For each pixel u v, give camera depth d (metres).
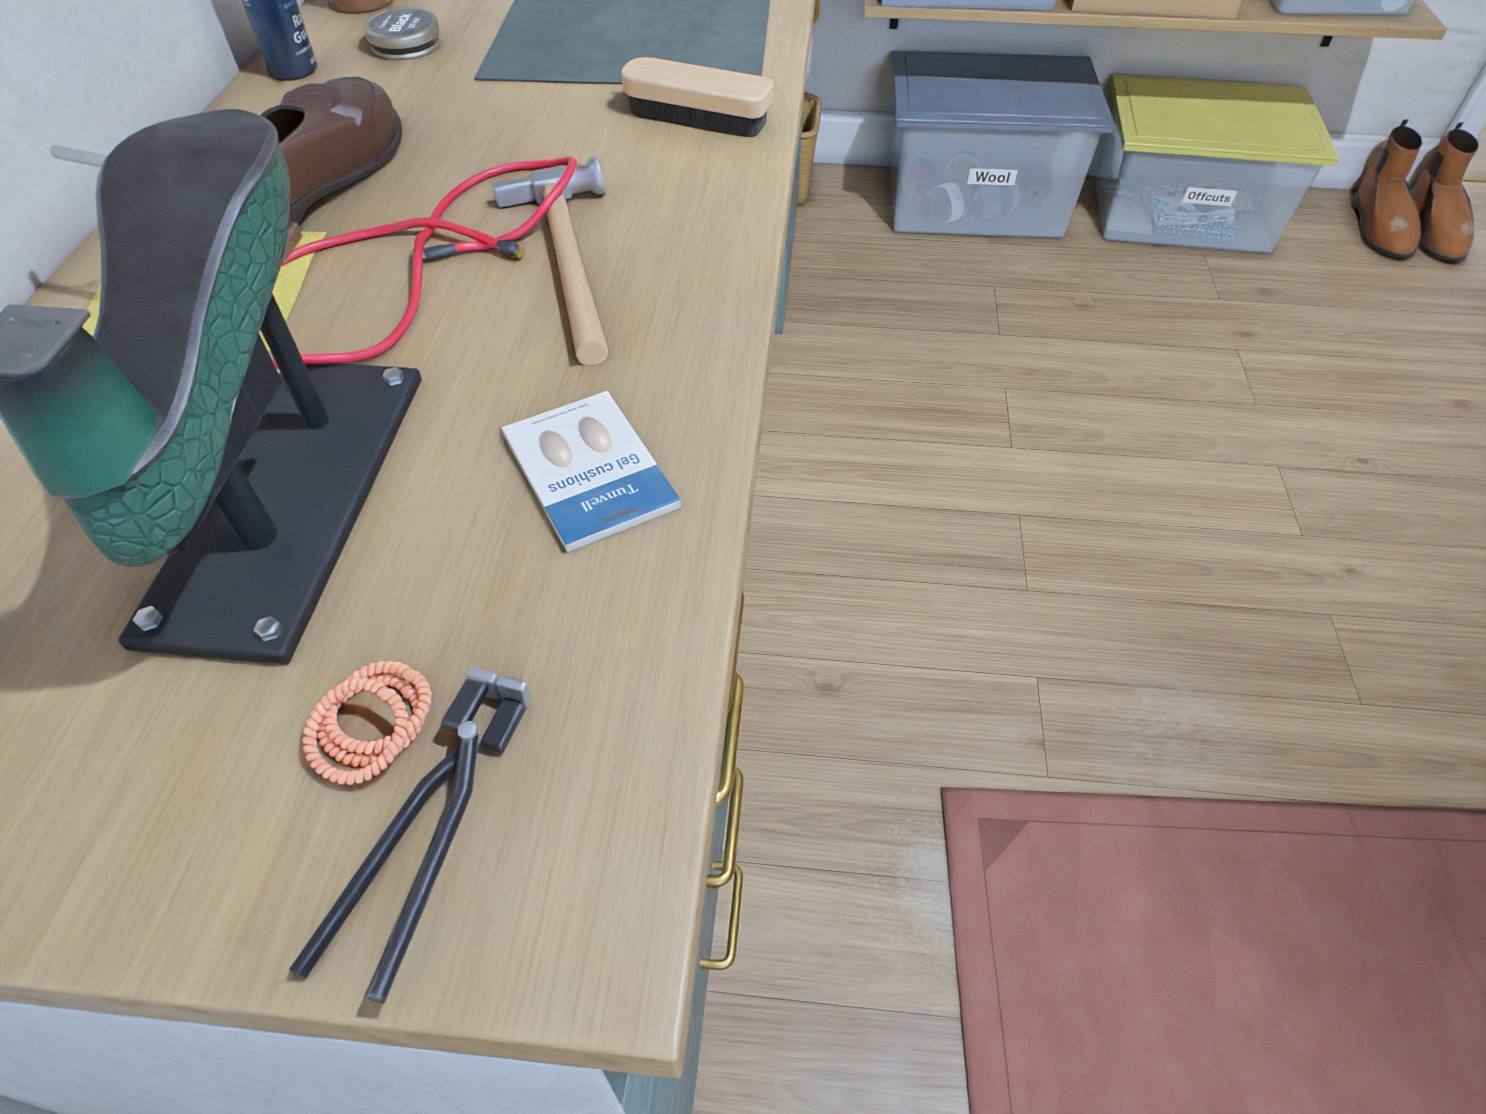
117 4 0.847
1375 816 1.431
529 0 1.127
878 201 2.506
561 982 0.443
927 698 1.569
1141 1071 1.217
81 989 0.442
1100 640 1.639
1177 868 1.382
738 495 0.635
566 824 0.491
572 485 0.630
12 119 0.748
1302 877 1.373
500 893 0.469
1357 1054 1.229
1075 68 2.306
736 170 0.892
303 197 0.822
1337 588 1.707
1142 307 2.220
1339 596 1.696
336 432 0.656
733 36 1.065
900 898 1.364
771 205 0.855
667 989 0.441
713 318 0.753
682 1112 0.962
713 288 0.778
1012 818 1.430
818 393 2.037
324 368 0.698
